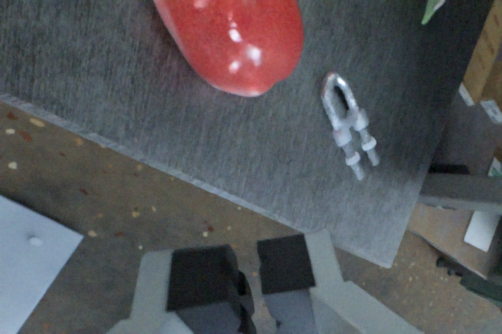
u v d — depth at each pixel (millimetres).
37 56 152
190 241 741
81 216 595
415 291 1486
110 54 168
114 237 642
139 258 685
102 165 587
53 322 630
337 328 52
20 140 510
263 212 262
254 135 231
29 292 580
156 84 185
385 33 269
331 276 52
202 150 213
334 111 254
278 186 259
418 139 345
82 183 578
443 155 820
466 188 440
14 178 521
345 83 252
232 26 159
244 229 817
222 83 180
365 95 280
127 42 170
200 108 203
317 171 278
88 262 629
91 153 571
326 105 250
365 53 264
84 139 558
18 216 534
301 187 273
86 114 171
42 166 537
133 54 174
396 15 269
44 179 544
